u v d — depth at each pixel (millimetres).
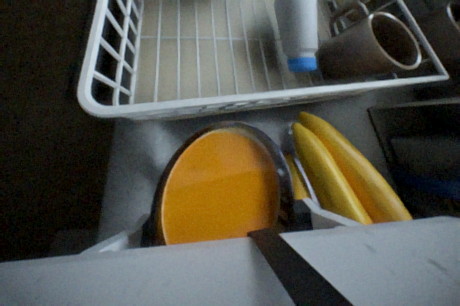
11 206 630
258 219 98
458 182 183
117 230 153
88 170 727
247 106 209
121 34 151
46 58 841
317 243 57
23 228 618
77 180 706
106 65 900
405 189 248
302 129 185
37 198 656
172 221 87
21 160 682
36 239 617
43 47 855
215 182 99
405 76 293
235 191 100
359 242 56
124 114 94
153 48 224
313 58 220
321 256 52
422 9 335
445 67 247
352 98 294
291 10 225
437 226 61
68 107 791
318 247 55
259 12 304
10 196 638
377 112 290
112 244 74
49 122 751
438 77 193
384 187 154
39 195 660
